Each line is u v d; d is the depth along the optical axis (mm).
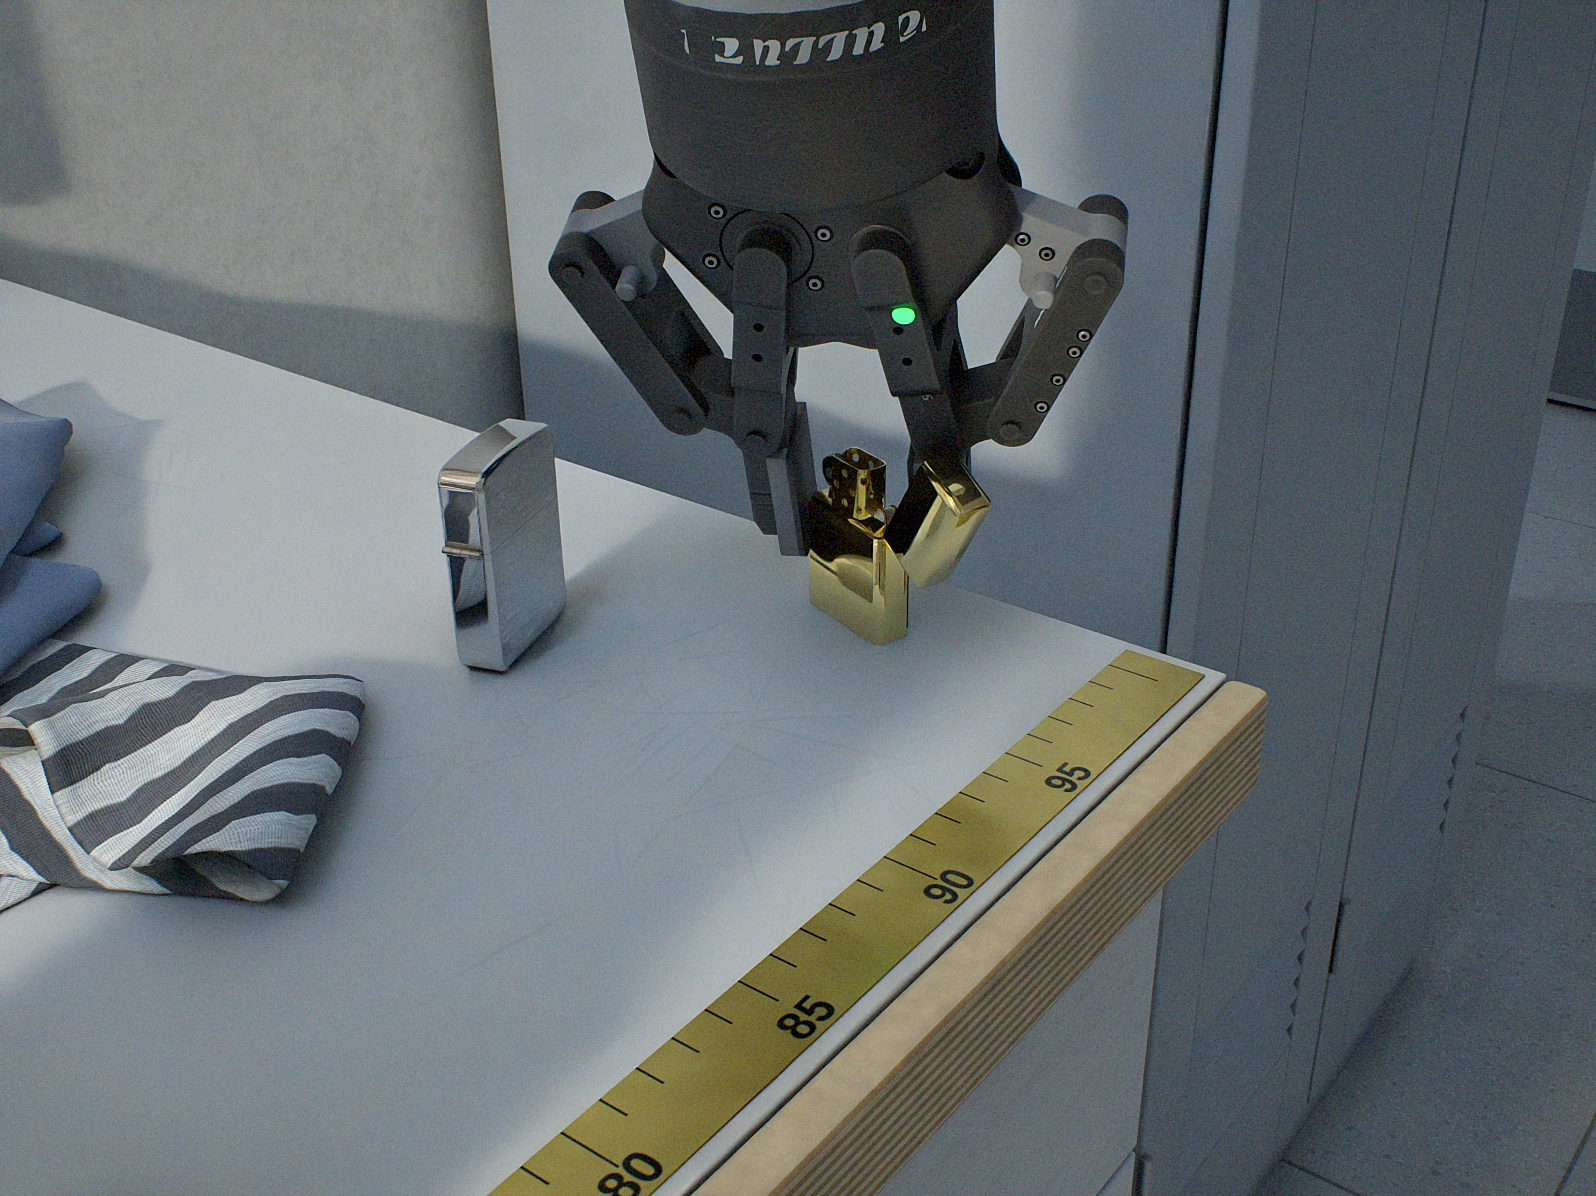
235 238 880
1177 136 735
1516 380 1164
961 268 397
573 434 1036
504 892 379
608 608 488
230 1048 338
